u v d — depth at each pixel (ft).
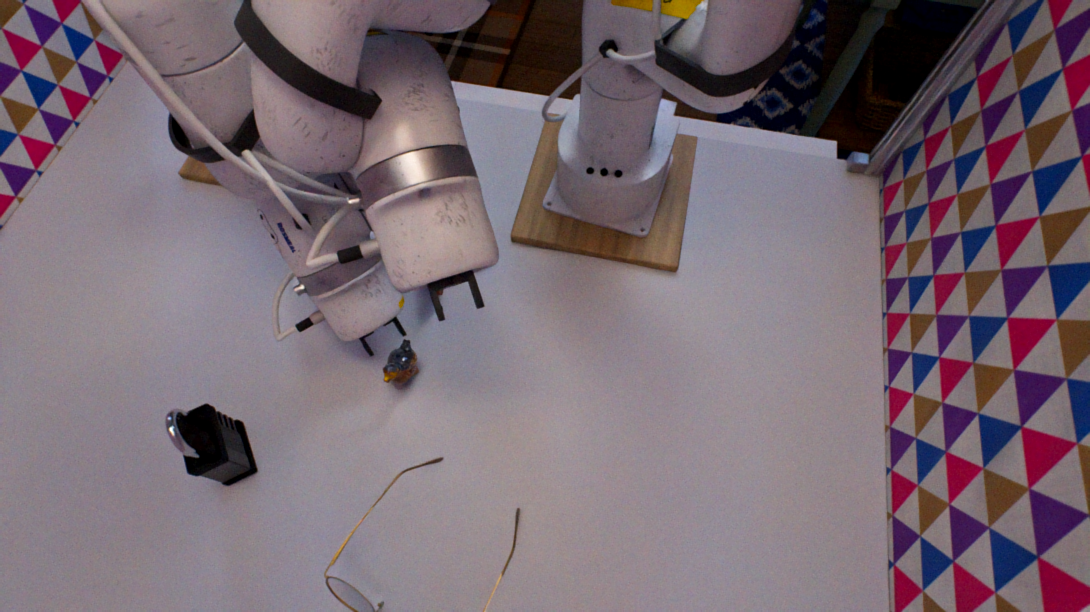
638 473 1.843
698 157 2.390
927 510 1.579
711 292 2.117
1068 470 1.155
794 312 2.073
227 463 1.722
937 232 1.812
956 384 1.564
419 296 2.140
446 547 1.761
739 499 1.801
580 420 1.922
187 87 1.150
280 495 1.841
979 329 1.515
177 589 1.729
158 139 2.507
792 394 1.942
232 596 1.717
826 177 2.329
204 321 2.117
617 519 1.784
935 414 1.631
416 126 1.129
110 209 2.349
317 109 0.998
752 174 2.345
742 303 2.094
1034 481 1.234
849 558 1.720
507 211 2.296
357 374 2.012
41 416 1.975
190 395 1.994
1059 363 1.231
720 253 2.187
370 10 0.916
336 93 0.983
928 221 1.879
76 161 2.464
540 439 1.898
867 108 4.810
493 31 6.655
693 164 2.325
